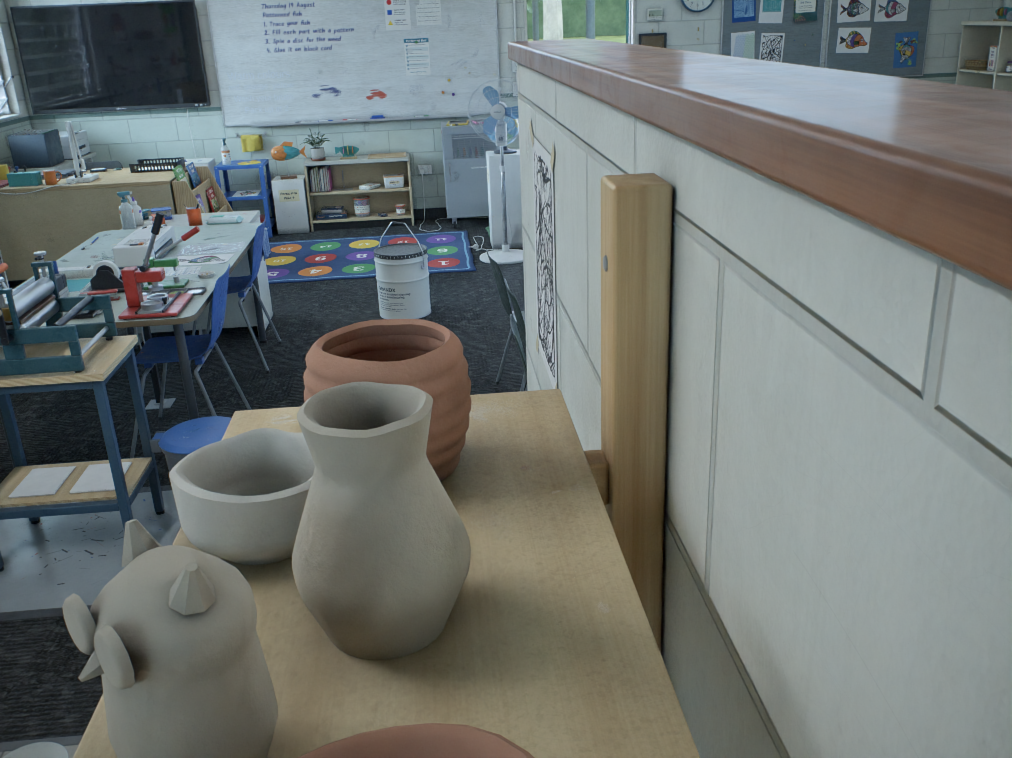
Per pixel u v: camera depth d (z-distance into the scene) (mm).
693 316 520
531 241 1361
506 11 7955
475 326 5539
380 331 591
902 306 285
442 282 6484
